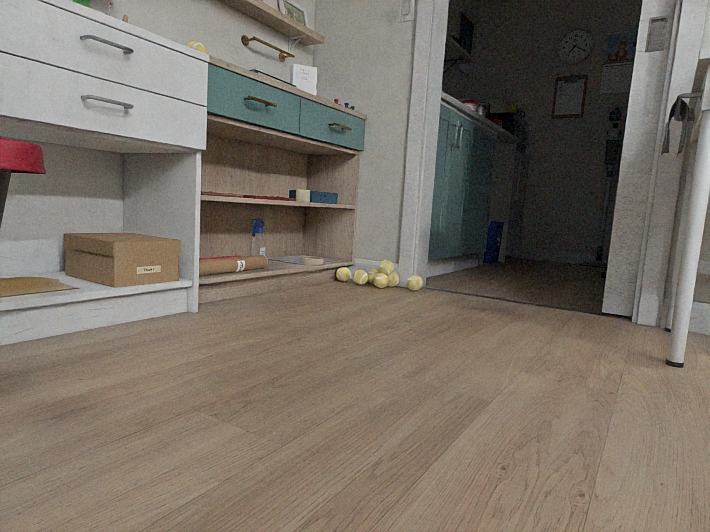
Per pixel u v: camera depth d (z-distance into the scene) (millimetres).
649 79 1661
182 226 1431
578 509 581
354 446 696
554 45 3804
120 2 1525
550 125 3856
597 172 3702
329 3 2271
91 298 1176
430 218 2193
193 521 516
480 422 802
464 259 2973
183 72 1289
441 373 1032
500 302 1921
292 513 539
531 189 3964
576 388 995
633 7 3514
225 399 831
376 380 966
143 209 1524
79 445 656
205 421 745
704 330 1580
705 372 1165
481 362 1127
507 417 829
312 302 1692
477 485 617
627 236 1725
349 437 722
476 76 4142
